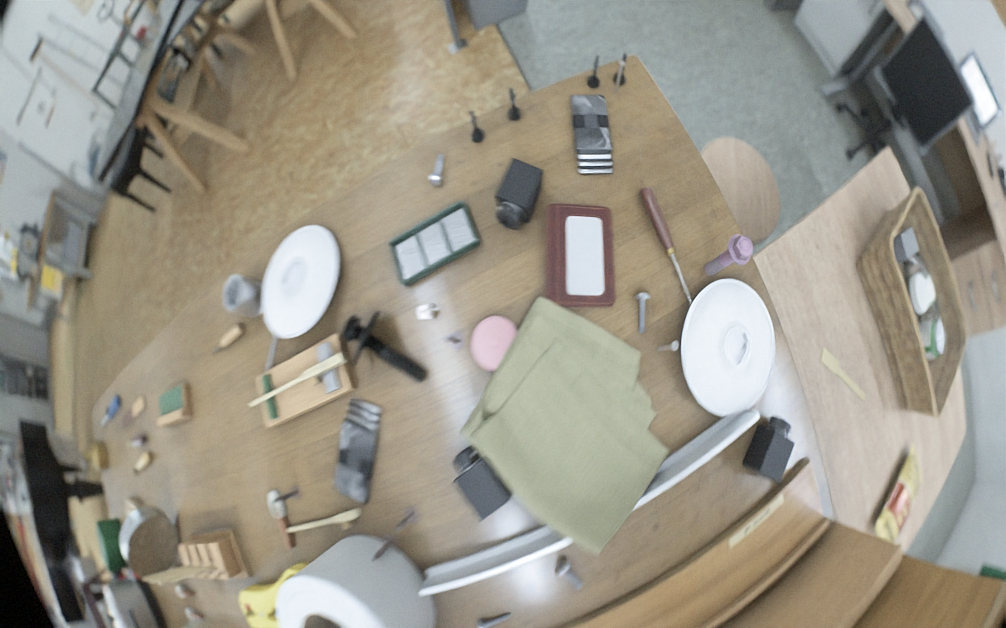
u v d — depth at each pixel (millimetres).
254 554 289
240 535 295
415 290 371
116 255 1455
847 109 1308
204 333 370
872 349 413
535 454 313
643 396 329
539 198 390
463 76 1488
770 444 273
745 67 1457
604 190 388
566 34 1528
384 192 403
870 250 415
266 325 369
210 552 245
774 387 321
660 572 281
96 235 1570
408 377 348
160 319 1284
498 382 327
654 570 282
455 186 399
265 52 1718
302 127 1493
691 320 329
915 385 327
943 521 664
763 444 284
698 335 320
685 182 387
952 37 592
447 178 402
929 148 1075
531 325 338
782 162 1313
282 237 398
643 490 281
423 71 1514
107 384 1181
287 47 1407
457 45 1519
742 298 327
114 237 1508
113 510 267
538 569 291
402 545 301
